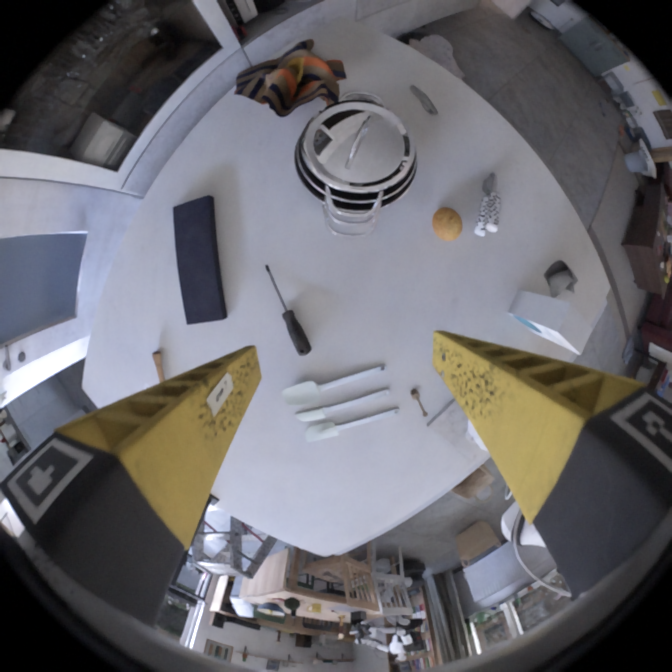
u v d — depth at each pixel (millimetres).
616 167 982
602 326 1416
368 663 1448
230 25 280
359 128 282
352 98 328
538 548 1633
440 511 1880
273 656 1319
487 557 2125
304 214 513
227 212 506
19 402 891
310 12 360
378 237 527
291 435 657
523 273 542
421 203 505
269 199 502
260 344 589
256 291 556
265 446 669
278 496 730
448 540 2069
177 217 480
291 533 799
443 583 2150
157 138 486
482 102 413
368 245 531
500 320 575
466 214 508
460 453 686
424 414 517
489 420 54
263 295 559
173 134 531
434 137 457
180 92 398
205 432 53
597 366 1517
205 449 51
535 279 545
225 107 425
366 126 306
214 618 1465
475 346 75
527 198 487
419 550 2103
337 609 1314
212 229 498
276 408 634
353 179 337
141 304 559
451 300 563
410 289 556
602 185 1080
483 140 451
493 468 1748
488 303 564
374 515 760
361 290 557
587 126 914
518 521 282
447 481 720
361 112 302
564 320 375
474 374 63
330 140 315
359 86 419
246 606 1466
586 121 895
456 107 426
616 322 1400
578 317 373
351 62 392
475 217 509
